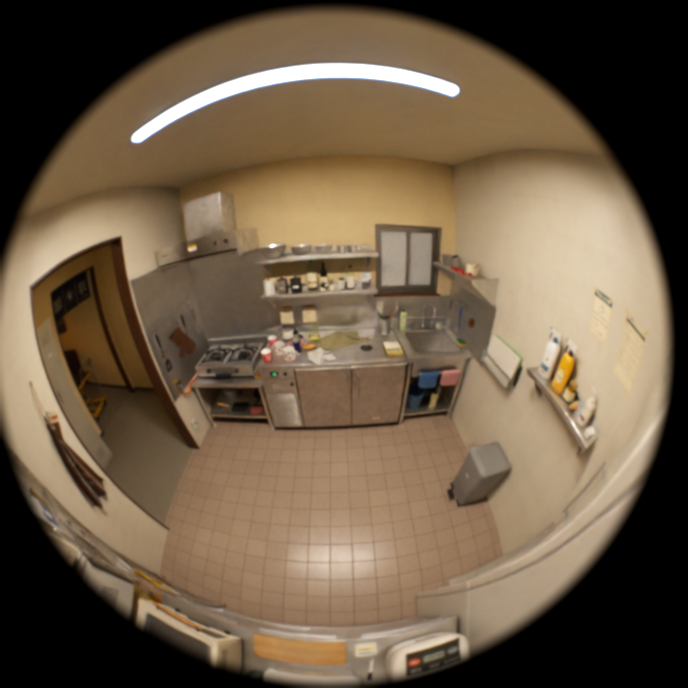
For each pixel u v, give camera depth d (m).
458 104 0.456
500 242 1.249
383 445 2.031
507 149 0.750
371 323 2.337
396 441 2.056
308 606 0.770
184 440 1.947
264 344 2.422
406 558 1.082
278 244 1.947
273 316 2.298
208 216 1.546
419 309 2.261
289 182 1.696
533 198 0.775
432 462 1.794
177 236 1.762
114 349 2.391
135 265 1.261
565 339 0.774
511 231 1.098
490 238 1.356
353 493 1.626
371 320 2.321
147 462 1.746
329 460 1.928
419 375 1.932
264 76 0.308
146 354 1.467
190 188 1.637
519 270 1.112
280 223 1.874
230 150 1.109
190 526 1.254
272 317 2.303
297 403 2.038
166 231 1.581
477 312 1.699
